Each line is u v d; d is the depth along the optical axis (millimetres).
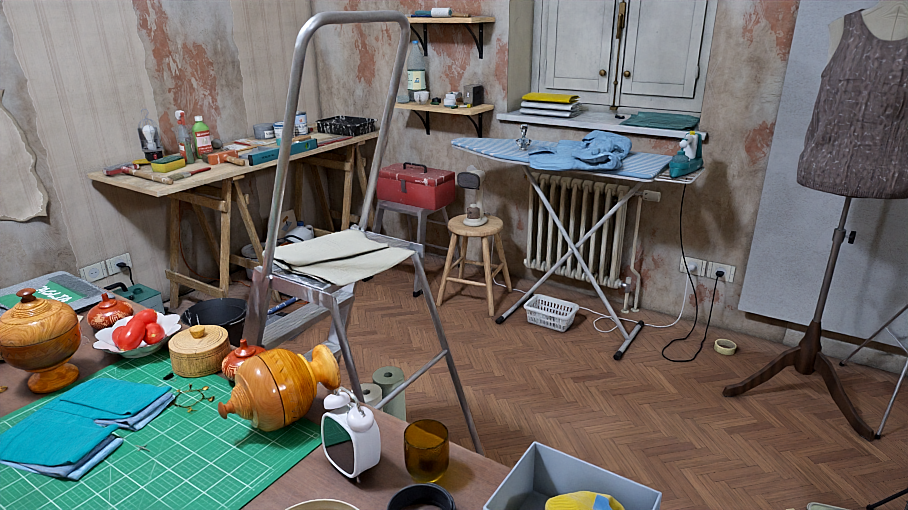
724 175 2707
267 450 1088
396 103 3329
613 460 2105
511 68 3155
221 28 3242
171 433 1135
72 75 2672
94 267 2923
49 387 1261
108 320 1459
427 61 3385
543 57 3289
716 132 2665
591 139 2644
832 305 2600
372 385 1640
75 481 1022
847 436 2208
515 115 3146
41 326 1200
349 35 3633
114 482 1019
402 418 1714
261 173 3672
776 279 2700
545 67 3277
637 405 2391
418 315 3106
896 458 2099
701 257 2890
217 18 3210
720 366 2641
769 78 2483
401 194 3353
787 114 2468
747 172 2649
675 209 2882
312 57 3825
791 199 2566
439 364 2680
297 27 3675
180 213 3264
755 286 2755
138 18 2863
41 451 1065
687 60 2874
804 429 2247
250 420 1109
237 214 3584
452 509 915
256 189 3665
